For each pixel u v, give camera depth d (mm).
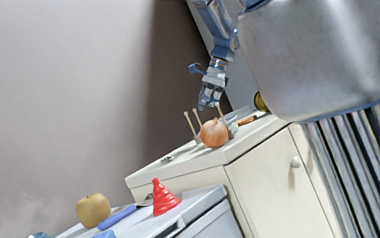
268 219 1414
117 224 1422
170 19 2339
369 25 980
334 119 1144
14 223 1627
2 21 1779
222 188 1362
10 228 1615
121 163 1958
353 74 998
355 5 977
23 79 1776
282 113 1177
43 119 1787
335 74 1021
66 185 1781
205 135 1409
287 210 1478
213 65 1676
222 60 1672
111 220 1428
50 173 1753
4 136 1678
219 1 1551
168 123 2169
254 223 1372
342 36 989
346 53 993
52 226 1709
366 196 1148
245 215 1380
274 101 1172
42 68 1836
